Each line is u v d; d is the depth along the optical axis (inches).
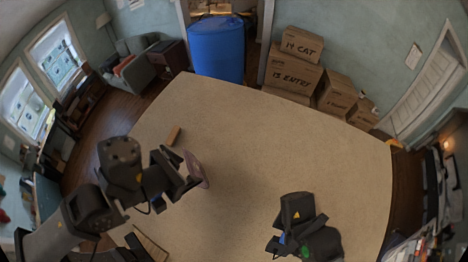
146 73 61.69
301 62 34.78
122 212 12.79
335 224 11.58
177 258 10.02
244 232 12.95
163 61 56.25
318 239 4.39
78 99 48.47
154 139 20.69
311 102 47.01
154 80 76.66
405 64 17.04
